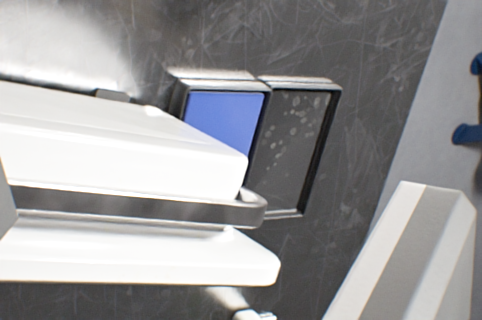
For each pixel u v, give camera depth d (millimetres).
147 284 434
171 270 434
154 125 512
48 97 501
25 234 410
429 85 2068
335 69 664
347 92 682
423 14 690
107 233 446
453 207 99
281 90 640
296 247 730
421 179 2212
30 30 514
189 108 586
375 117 713
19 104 457
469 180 2328
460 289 99
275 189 683
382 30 673
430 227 95
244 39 604
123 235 451
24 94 489
